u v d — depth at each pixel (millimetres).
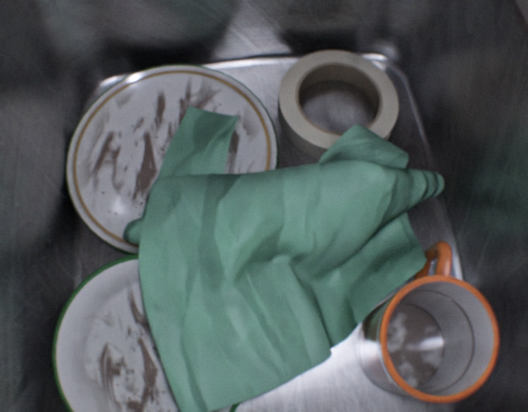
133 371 337
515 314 300
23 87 313
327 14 405
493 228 326
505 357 312
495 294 326
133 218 374
